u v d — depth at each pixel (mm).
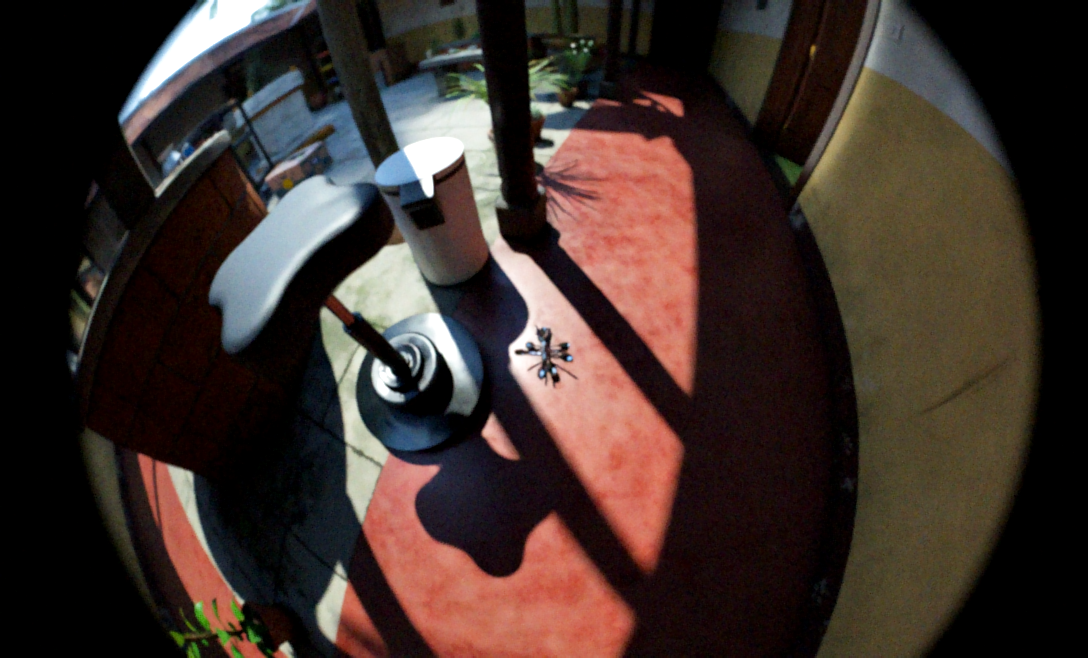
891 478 348
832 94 933
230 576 351
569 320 874
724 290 931
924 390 313
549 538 592
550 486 654
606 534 594
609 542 584
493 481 659
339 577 489
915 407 334
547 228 1072
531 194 886
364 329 482
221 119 808
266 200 1545
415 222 637
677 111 1885
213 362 417
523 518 616
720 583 501
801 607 400
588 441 706
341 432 702
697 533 577
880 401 481
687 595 497
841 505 500
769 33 1005
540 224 1018
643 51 3269
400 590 501
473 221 803
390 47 2574
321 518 570
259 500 554
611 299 910
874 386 521
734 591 481
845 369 679
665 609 484
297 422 705
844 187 700
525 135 697
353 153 1662
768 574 487
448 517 611
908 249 395
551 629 472
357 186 304
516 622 481
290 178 1374
